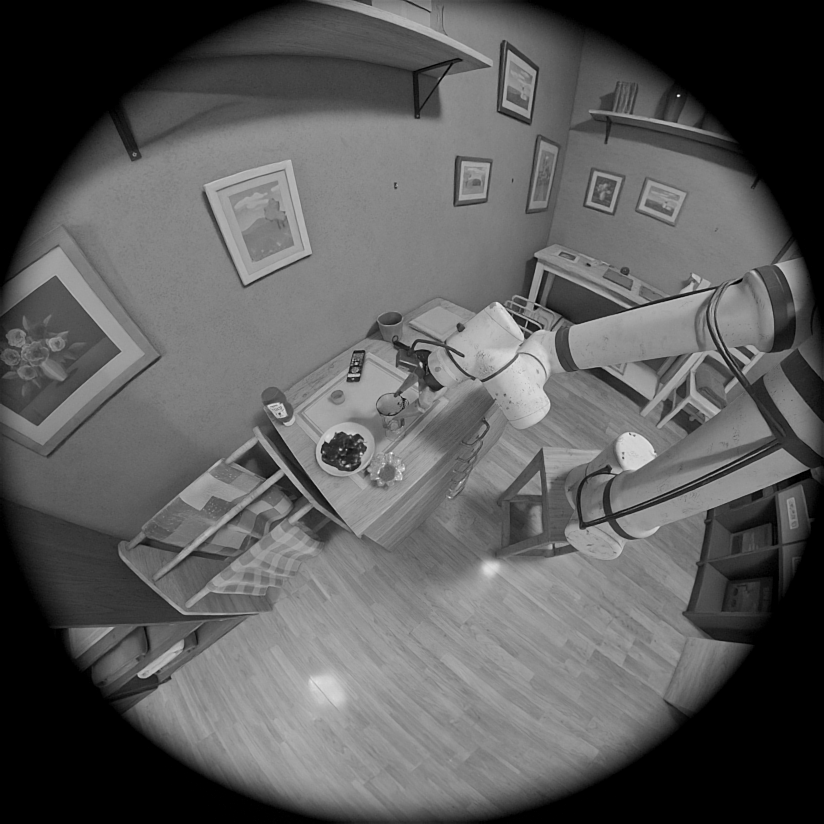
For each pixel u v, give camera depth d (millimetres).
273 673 818
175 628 616
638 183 1018
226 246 488
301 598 1100
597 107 835
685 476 247
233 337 652
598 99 790
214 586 631
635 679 623
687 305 241
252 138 353
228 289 561
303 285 731
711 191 689
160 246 366
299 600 1092
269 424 944
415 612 1056
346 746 596
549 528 678
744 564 609
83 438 387
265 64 243
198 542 629
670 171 808
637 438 531
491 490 1449
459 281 1328
